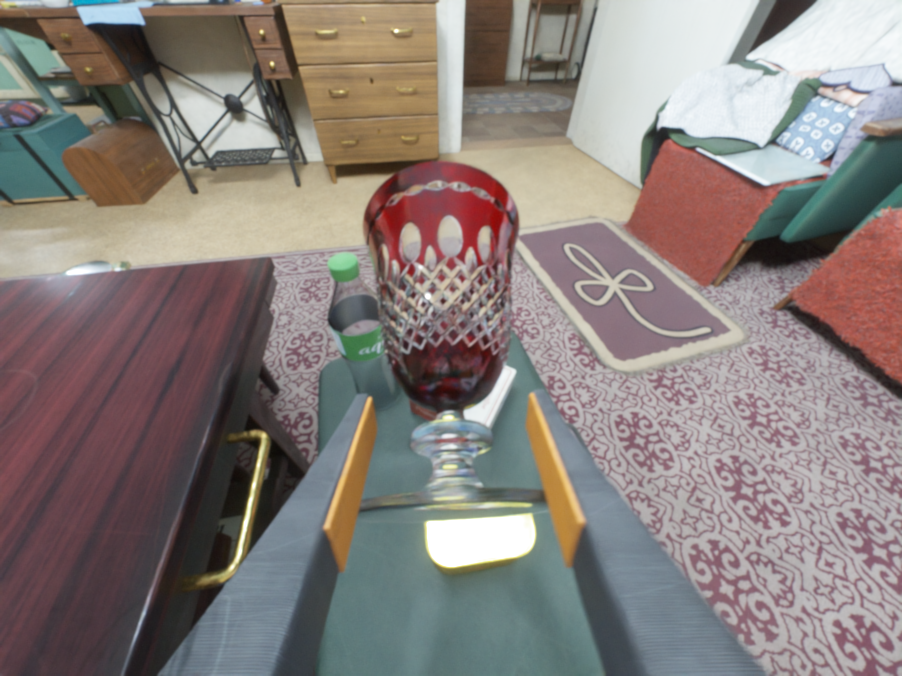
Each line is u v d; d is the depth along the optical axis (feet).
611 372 3.365
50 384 0.981
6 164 5.347
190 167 6.935
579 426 2.960
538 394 0.323
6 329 1.133
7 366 1.026
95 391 0.965
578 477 0.236
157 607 0.654
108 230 5.263
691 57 4.903
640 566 0.182
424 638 1.022
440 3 5.763
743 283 4.345
